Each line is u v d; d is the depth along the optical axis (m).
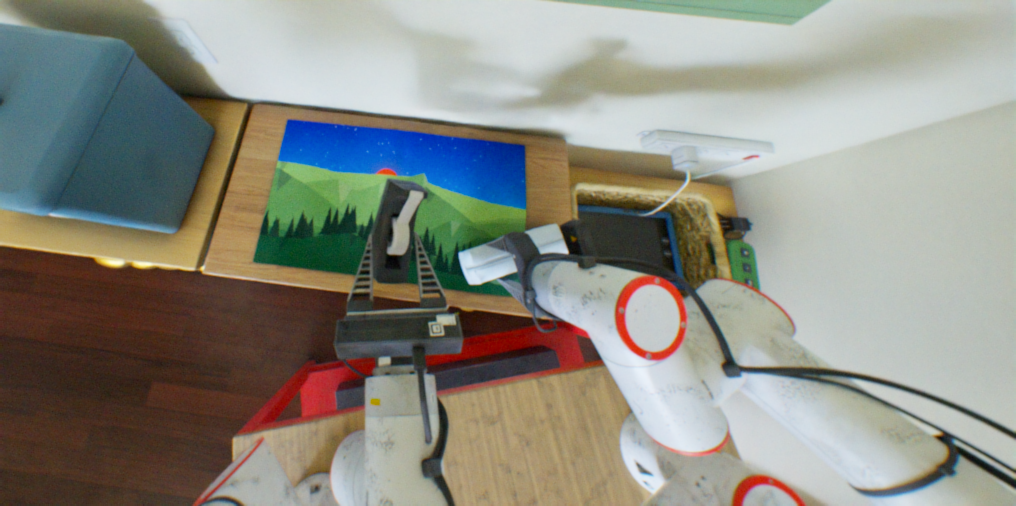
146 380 1.235
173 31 0.576
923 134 0.575
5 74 0.450
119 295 1.335
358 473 0.321
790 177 0.764
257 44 0.591
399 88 0.670
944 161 0.549
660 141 0.688
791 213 0.753
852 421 0.274
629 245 0.783
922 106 0.530
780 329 0.328
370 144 0.743
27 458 1.152
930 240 0.554
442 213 0.690
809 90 0.528
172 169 0.628
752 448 0.774
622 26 0.453
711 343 0.327
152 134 0.564
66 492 1.121
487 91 0.641
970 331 0.506
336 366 1.139
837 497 0.626
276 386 1.233
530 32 0.484
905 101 0.524
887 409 0.276
